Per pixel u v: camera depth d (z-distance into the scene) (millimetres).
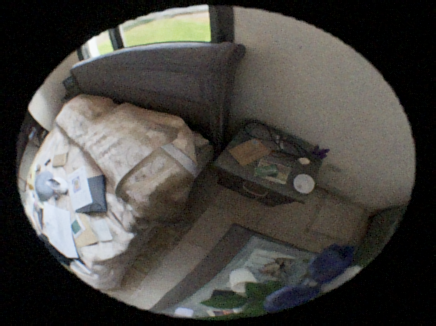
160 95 764
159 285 875
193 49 420
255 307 100
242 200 1231
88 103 929
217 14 238
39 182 683
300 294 76
